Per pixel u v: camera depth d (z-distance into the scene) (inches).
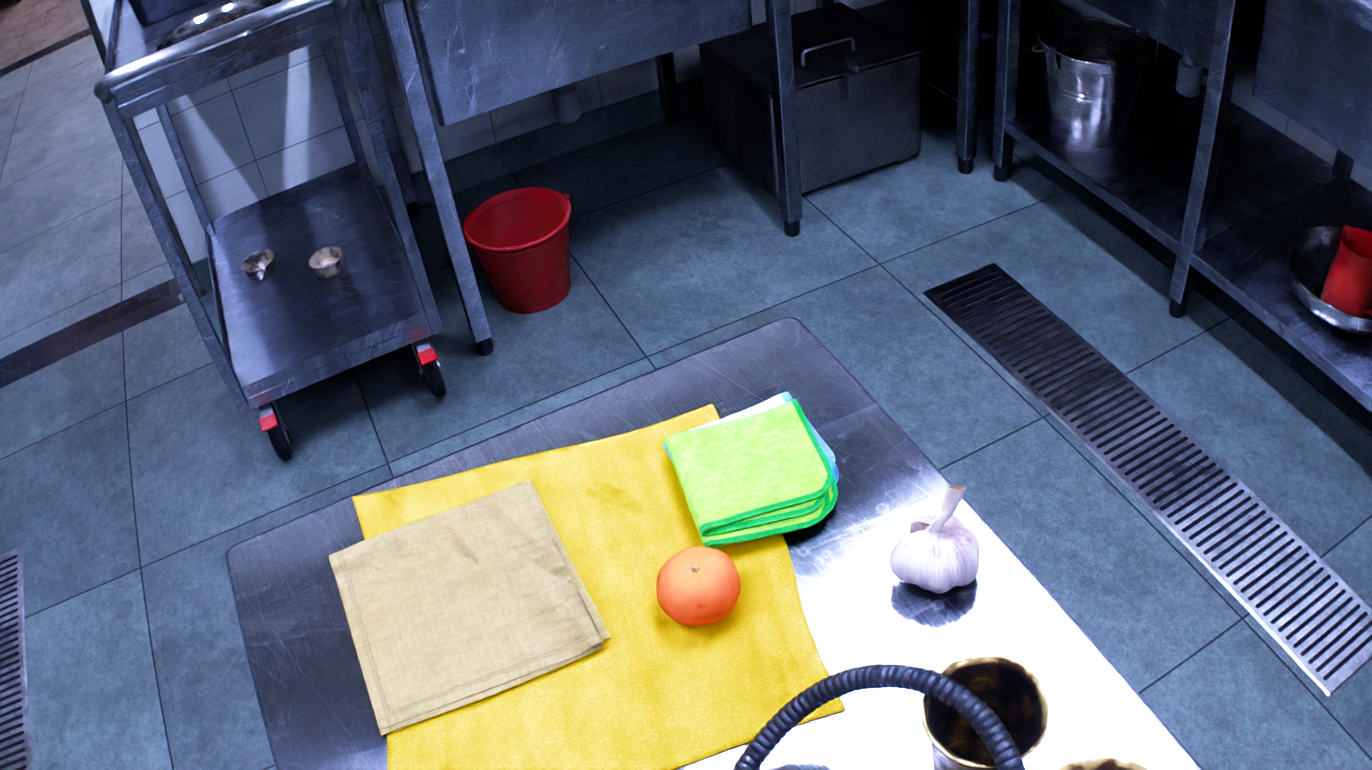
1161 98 96.20
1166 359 79.83
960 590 26.58
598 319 89.92
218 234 94.12
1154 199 83.68
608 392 33.22
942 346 83.42
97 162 127.79
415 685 25.74
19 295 105.75
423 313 79.37
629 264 95.10
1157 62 101.17
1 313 103.59
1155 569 65.76
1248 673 58.94
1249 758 54.74
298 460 81.19
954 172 101.34
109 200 118.71
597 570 28.21
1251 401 75.51
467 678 25.82
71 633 69.78
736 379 33.08
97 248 110.36
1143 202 83.46
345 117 93.89
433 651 26.48
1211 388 77.00
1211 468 71.14
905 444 30.43
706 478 29.02
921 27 110.35
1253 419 74.16
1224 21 64.62
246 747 62.26
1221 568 64.96
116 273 105.58
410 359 88.72
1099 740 22.92
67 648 68.74
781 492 28.49
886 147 100.33
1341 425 72.52
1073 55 92.44
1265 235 79.05
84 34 173.27
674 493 29.91
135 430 85.96
